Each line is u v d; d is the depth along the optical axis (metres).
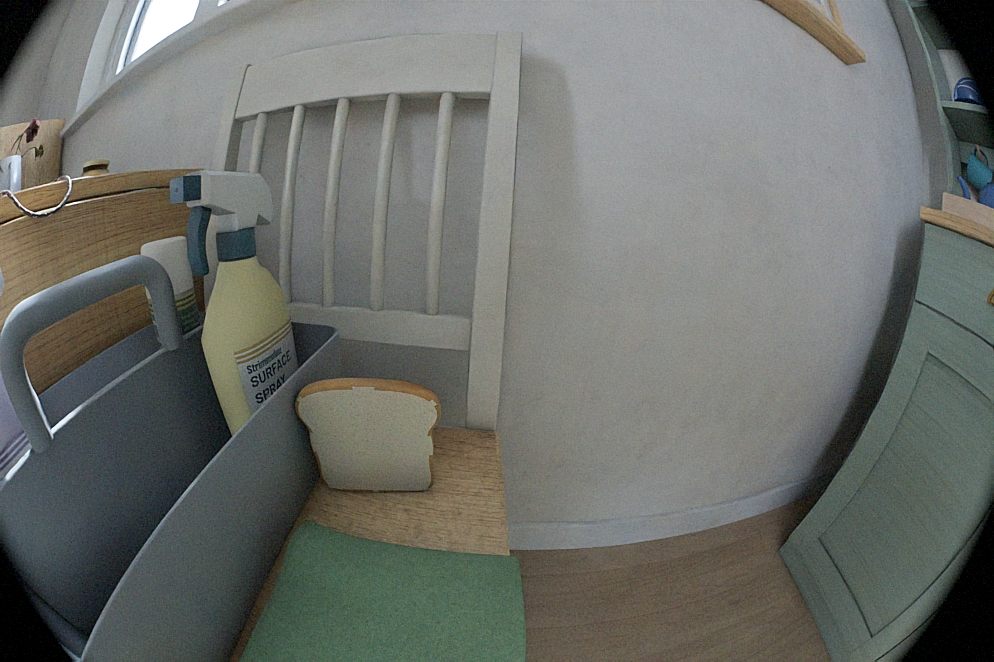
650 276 0.403
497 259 0.307
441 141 0.293
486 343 0.322
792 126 0.306
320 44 0.302
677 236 0.383
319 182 0.371
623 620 0.413
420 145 0.356
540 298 0.418
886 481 0.224
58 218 0.101
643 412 0.477
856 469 0.313
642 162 0.353
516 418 0.483
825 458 0.556
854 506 0.284
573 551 0.591
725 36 0.271
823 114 0.285
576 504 0.556
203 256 0.161
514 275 0.409
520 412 0.479
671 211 0.372
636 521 0.564
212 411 0.230
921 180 0.257
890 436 0.248
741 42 0.270
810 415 0.492
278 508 0.173
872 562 0.165
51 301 0.065
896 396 0.253
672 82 0.311
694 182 0.357
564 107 0.335
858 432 0.532
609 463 0.516
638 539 0.590
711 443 0.505
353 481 0.236
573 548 0.595
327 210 0.306
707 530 0.593
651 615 0.411
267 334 0.216
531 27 0.298
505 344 0.441
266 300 0.216
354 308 0.330
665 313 0.420
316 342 0.294
